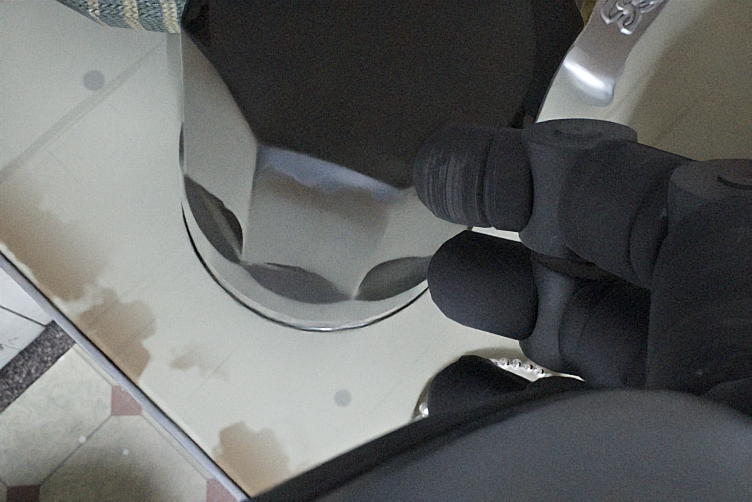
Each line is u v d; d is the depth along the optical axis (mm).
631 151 106
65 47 283
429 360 281
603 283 123
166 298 272
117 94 283
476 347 284
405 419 276
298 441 270
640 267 101
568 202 109
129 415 1079
